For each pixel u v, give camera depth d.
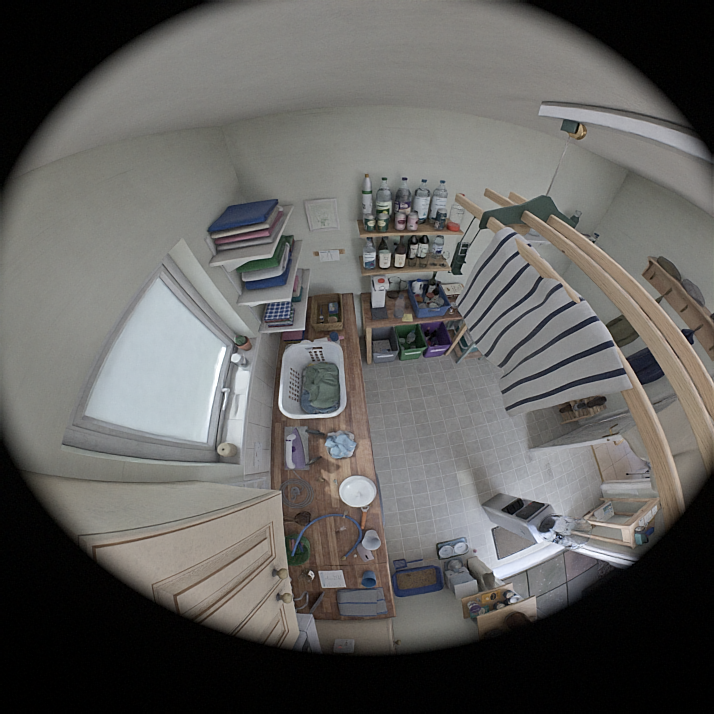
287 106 0.600
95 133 0.145
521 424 1.850
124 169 0.321
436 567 0.915
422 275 1.886
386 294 1.977
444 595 0.661
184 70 0.107
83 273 0.270
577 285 1.830
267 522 0.354
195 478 0.480
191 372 0.785
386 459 1.741
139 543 0.080
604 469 1.271
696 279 0.587
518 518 0.861
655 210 0.791
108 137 0.201
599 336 0.220
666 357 0.156
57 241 0.193
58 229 0.189
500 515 1.047
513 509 1.038
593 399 1.457
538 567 0.731
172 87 0.140
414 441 1.850
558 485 1.313
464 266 1.829
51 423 0.144
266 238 0.863
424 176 1.139
